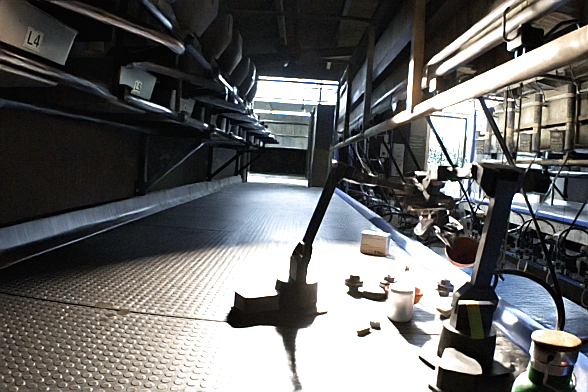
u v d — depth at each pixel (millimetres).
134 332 971
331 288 1475
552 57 812
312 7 5045
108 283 1319
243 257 1852
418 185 1335
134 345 902
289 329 1079
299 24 5642
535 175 7469
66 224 1889
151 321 1049
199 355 889
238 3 4658
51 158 1791
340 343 1010
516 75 986
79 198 2083
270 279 1536
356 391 784
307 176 7525
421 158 7935
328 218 3426
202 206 3628
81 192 2101
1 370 699
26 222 1590
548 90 5285
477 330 876
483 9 1435
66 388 687
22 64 842
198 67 4305
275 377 821
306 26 5778
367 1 4905
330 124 7929
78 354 822
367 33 3687
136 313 1092
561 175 7225
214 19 3730
